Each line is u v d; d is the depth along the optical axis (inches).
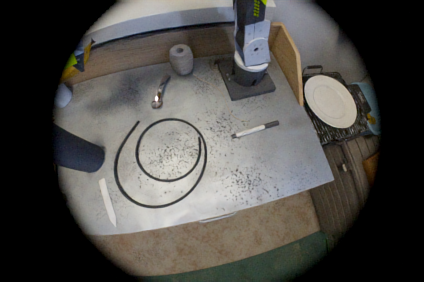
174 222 11.79
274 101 16.56
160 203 12.29
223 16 13.66
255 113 15.88
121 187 12.42
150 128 14.74
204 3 12.58
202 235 39.74
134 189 12.57
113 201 12.07
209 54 18.45
